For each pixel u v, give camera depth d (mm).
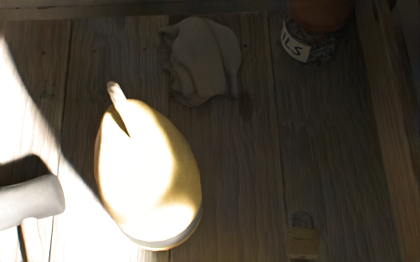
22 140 701
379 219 643
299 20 633
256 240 636
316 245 612
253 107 715
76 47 764
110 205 493
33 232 613
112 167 428
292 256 614
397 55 644
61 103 724
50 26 781
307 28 636
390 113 640
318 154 682
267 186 666
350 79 729
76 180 675
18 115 718
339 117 704
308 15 631
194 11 960
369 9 708
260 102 718
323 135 693
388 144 651
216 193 663
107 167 433
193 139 696
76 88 734
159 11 957
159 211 483
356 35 760
